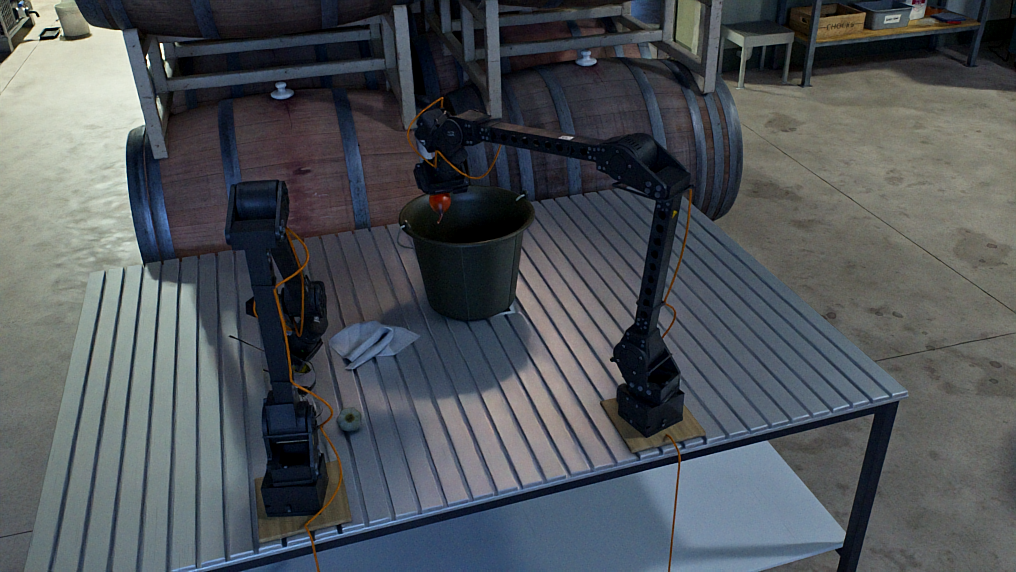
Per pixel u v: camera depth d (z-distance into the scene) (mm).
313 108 2651
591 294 2168
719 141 2884
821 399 1797
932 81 5707
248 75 2797
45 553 1486
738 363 1915
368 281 2275
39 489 2630
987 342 3162
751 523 2141
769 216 4079
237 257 2381
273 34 2485
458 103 2812
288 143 2564
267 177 2530
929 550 2342
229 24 2352
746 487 2248
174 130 2592
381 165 2619
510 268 2042
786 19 5932
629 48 3511
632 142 1478
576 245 2394
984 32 6418
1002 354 3096
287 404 1479
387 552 2091
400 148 2652
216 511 1560
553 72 2869
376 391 1851
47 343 3312
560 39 3033
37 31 7450
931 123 5056
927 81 5709
